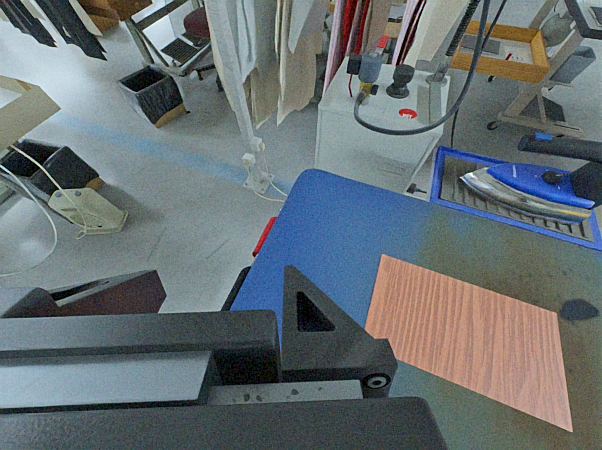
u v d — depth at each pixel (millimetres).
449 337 407
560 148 428
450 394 369
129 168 1805
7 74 2462
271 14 1129
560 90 2273
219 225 1553
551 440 341
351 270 469
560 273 461
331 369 64
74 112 2145
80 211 1339
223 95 2261
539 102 1715
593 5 1374
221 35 929
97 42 1758
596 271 460
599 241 497
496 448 337
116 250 1469
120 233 1528
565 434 345
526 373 381
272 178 1738
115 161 1842
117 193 1688
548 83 2166
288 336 72
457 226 510
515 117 1842
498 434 345
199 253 1456
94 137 1979
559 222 509
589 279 454
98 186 1696
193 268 1408
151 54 2649
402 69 563
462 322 419
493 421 352
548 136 431
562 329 414
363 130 606
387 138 600
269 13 1116
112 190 1701
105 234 1524
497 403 363
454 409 360
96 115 2122
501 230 502
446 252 486
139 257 1445
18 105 728
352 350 68
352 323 76
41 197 1496
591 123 2034
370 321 421
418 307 432
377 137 608
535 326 415
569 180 495
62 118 2104
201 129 2022
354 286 453
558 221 508
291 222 515
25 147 1479
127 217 1587
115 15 1635
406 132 449
